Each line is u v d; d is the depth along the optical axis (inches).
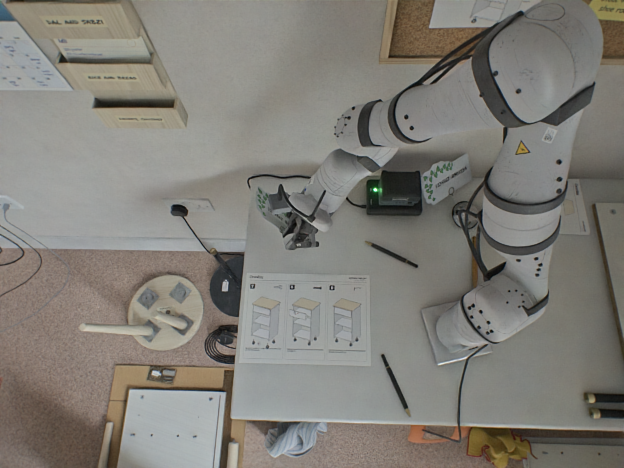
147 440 62.38
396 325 39.94
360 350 39.23
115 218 61.80
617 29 28.18
